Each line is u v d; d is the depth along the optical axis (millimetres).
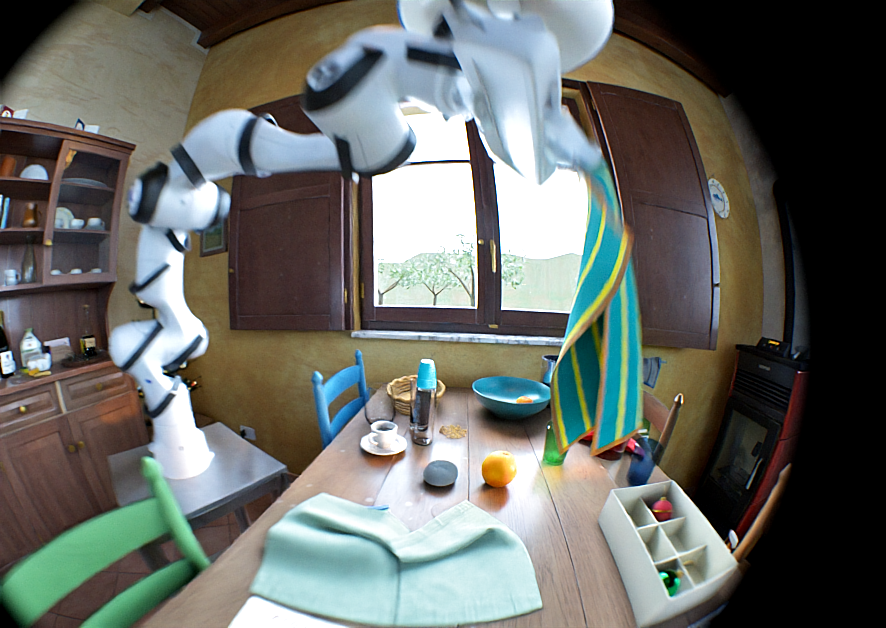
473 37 92
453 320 1167
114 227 999
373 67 181
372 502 466
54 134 466
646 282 733
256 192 1191
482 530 343
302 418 1467
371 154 283
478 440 675
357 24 963
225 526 1127
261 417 1570
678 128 426
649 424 846
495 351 1097
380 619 223
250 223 1222
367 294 1274
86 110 687
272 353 1463
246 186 1196
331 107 207
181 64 1175
